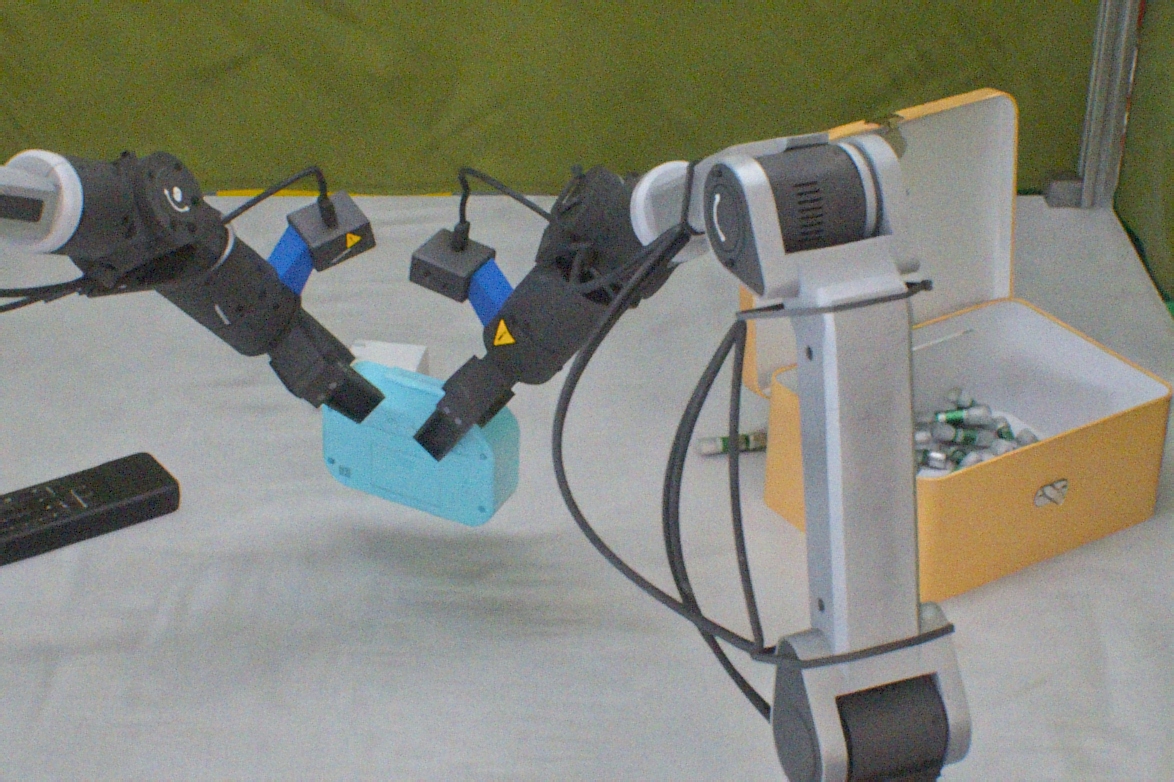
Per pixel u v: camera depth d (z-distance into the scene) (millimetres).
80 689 1608
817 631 1319
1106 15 2191
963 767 1557
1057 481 1733
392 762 1549
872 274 1273
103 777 1530
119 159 1475
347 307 2082
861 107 2261
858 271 1272
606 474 1856
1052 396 1894
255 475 1844
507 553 1759
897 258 1289
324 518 1794
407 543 1767
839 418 1267
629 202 1456
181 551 1752
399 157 2257
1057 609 1713
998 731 1590
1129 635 1687
